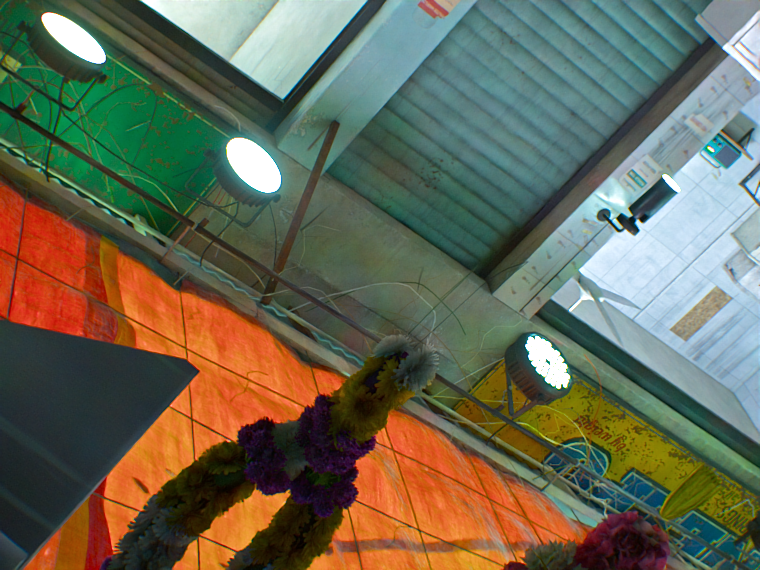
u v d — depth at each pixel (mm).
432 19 4818
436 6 4791
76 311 3534
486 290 5538
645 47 5208
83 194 4946
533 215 5556
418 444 4578
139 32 4843
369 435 1158
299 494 1183
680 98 5204
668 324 8840
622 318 8599
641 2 5091
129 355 85
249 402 3887
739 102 5218
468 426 5877
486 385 5764
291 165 5054
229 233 5175
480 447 5044
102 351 80
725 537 6542
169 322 4038
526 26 5074
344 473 1173
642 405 6016
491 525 4451
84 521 2872
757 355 9117
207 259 5224
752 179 8304
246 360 4133
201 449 3510
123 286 3996
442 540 4055
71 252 3899
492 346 5691
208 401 3727
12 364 65
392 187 5366
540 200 5522
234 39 6097
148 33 4844
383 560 3678
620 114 5348
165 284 4259
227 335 4188
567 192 5485
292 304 5406
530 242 5521
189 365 96
